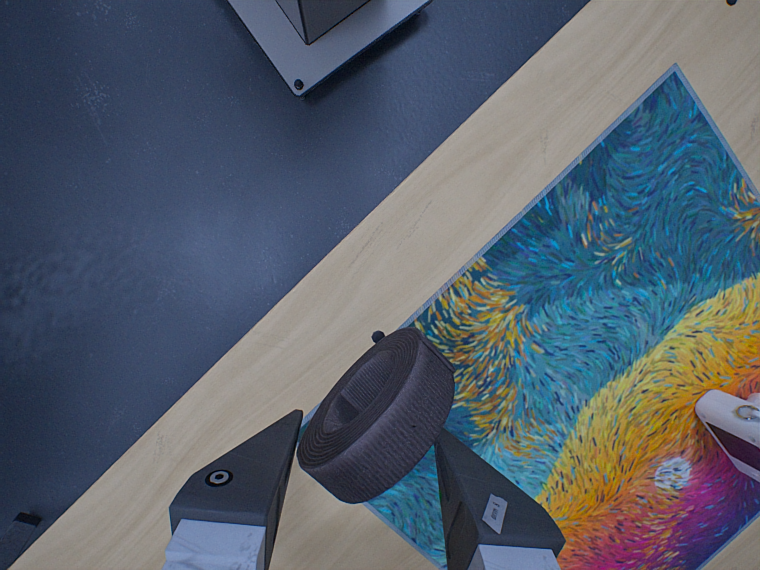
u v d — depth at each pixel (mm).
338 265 194
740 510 247
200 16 860
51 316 931
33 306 923
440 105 948
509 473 223
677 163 203
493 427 217
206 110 894
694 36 194
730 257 216
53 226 899
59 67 846
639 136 198
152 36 856
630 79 194
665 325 218
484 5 920
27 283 913
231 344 990
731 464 240
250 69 889
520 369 213
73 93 857
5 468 980
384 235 194
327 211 961
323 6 738
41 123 860
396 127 946
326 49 834
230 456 108
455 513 112
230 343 990
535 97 191
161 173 906
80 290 929
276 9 811
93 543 205
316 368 202
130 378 977
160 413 1000
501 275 203
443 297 201
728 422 208
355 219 972
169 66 870
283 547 217
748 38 197
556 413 220
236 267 960
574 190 199
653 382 224
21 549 924
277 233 957
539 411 218
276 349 198
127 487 201
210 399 198
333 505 216
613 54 191
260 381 200
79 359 956
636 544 242
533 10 934
